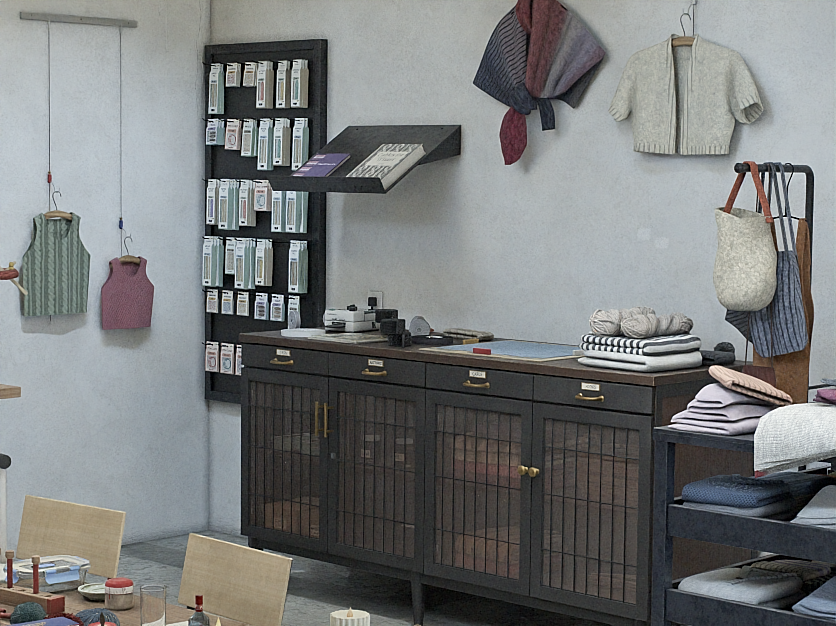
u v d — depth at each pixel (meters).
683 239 6.760
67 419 8.024
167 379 8.419
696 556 6.280
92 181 8.042
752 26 6.515
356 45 7.842
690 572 6.259
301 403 7.171
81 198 8.005
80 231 8.012
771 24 6.462
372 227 7.833
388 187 7.197
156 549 8.206
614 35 6.924
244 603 4.250
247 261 8.244
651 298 6.870
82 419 8.083
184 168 8.415
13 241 7.763
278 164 8.069
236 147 8.290
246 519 7.420
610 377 6.139
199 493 8.602
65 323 7.984
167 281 8.383
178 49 8.346
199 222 8.500
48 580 4.101
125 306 8.114
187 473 8.541
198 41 8.428
